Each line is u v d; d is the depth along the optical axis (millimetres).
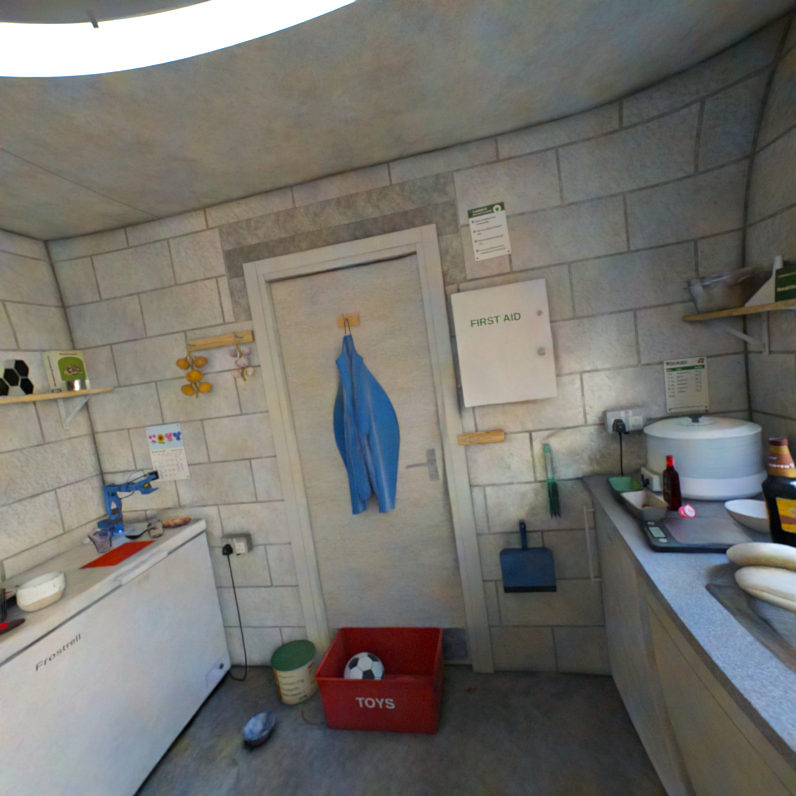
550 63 1395
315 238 1995
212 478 2270
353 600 2220
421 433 2036
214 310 2148
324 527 2203
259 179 1878
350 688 1829
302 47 1166
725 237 1663
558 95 1569
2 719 1443
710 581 1030
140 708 1804
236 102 1342
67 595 1609
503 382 1751
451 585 2098
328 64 1234
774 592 939
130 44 1066
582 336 1808
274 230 2035
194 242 2125
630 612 1411
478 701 1914
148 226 2166
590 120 1706
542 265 1807
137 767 1812
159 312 2214
